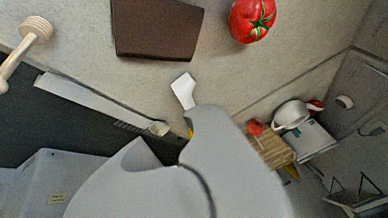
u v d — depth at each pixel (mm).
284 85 495
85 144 1747
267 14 184
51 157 1510
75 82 242
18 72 964
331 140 731
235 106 432
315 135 767
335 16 293
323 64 466
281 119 578
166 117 359
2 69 105
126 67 227
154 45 200
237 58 290
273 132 660
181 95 264
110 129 1694
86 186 65
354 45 427
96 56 201
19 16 148
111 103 265
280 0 229
